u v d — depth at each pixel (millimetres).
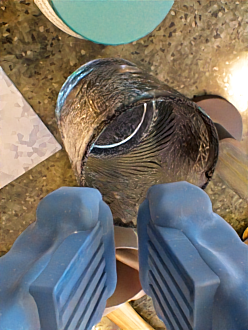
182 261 79
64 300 75
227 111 305
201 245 85
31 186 291
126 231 272
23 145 269
